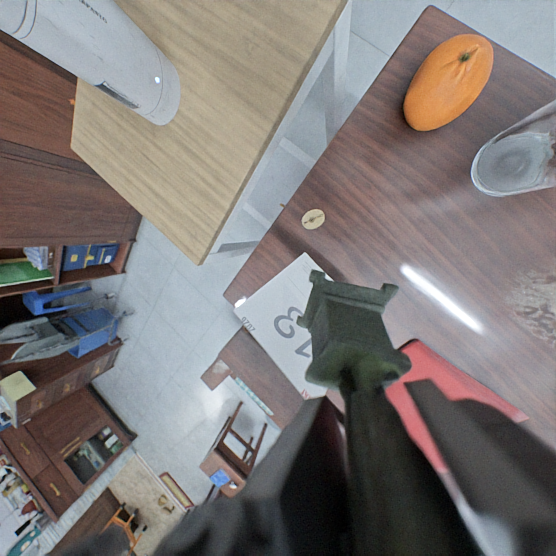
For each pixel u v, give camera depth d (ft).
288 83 0.687
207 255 1.076
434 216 0.619
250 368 1.183
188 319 5.044
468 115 0.536
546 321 0.582
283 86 0.695
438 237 0.629
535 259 0.557
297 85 0.695
